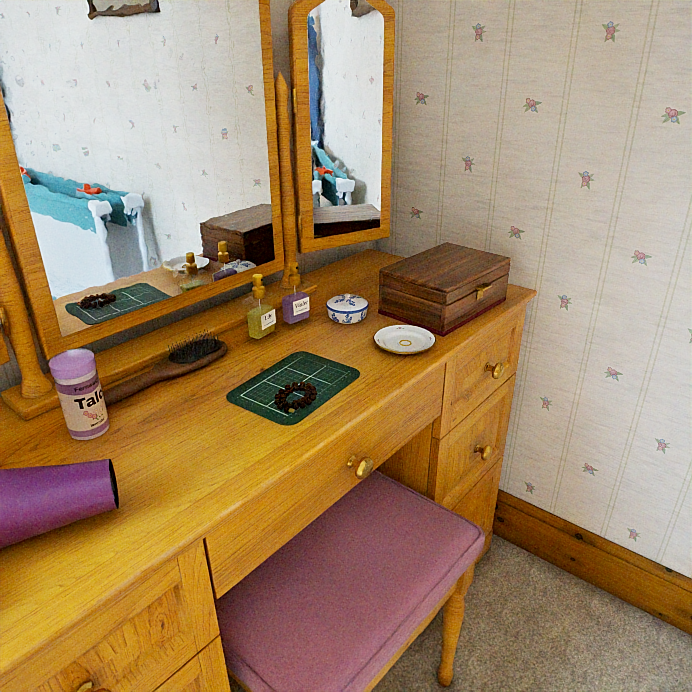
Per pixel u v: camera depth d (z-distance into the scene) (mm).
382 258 1371
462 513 1294
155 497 646
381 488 1093
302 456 712
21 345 769
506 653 1262
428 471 1104
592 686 1189
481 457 1197
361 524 1011
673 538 1253
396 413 891
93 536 594
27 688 502
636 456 1242
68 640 523
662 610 1316
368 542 977
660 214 1039
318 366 906
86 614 515
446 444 1084
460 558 948
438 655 1261
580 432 1312
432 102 1252
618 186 1069
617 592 1381
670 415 1161
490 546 1541
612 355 1196
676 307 1079
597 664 1233
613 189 1077
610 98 1022
